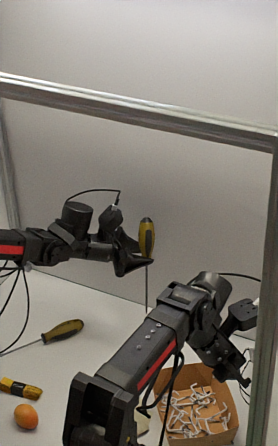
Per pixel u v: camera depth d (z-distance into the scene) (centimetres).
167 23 127.7
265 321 74.1
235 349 116.7
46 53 144.6
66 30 139.1
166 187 148.3
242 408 143.9
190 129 65.4
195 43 127.2
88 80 143.1
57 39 141.3
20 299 174.6
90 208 144.8
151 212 154.1
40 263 138.0
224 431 131.7
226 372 116.1
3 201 171.8
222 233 147.8
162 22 128.1
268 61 122.3
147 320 100.8
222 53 125.7
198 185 144.0
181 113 65.4
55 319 168.1
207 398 145.0
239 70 125.9
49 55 144.5
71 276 178.7
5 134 162.4
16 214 174.9
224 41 124.3
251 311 116.4
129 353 95.0
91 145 152.1
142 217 156.2
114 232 153.4
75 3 134.8
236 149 135.1
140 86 137.8
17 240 131.1
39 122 155.7
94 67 140.7
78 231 143.0
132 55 134.9
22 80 73.4
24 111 156.1
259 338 75.3
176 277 161.1
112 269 170.0
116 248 146.3
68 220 142.2
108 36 135.2
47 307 171.8
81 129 151.0
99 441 90.0
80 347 160.0
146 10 128.4
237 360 116.5
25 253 133.6
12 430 141.1
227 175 139.3
